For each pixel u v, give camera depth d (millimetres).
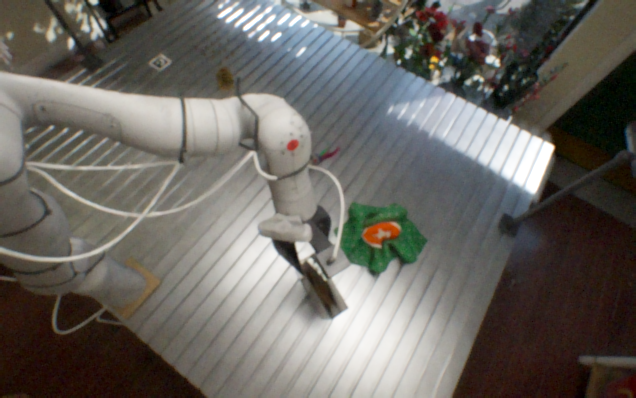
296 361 828
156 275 899
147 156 1064
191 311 864
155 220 969
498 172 1143
